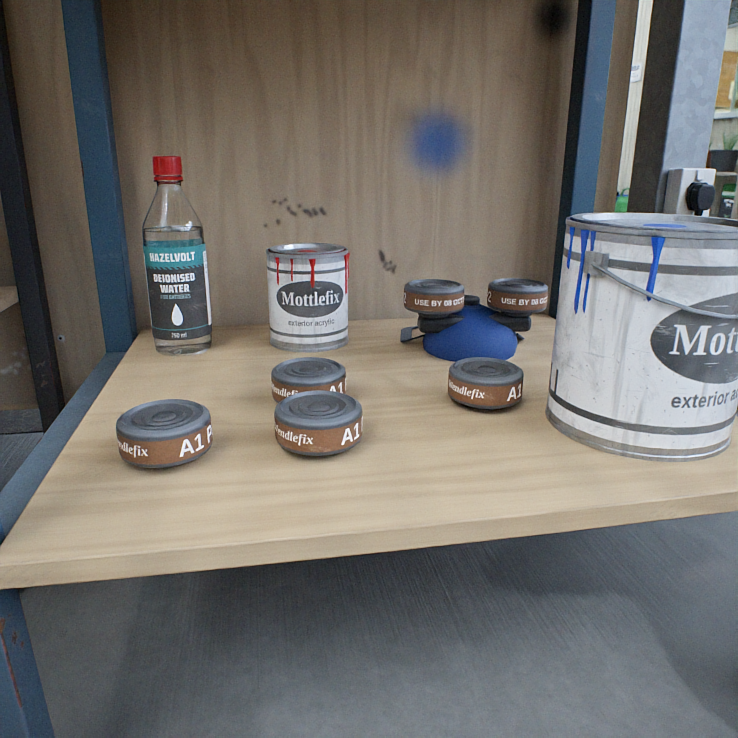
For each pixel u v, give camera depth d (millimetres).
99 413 596
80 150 767
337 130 881
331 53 846
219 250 907
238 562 400
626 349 489
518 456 514
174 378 694
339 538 408
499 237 979
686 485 467
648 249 460
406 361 757
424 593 714
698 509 458
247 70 834
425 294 728
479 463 502
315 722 546
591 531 836
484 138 923
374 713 555
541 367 738
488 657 620
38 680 448
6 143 770
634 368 490
